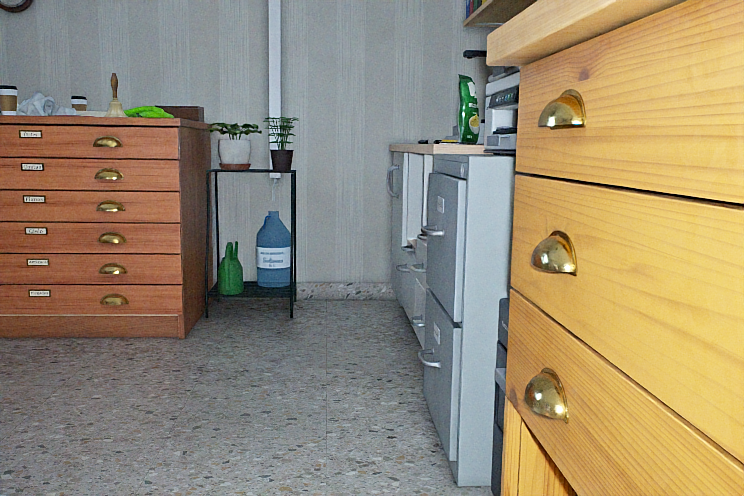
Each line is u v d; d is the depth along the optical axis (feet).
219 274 9.685
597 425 2.092
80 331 8.619
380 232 10.888
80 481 4.983
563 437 2.391
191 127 8.874
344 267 10.935
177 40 10.274
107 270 8.308
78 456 5.377
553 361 2.501
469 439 4.936
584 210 2.208
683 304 1.592
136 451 5.479
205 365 7.623
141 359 7.799
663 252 1.688
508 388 3.115
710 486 1.476
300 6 10.311
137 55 10.270
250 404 6.503
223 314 9.905
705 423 1.497
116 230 8.325
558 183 2.457
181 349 8.199
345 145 10.654
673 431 1.635
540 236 2.661
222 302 10.651
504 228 4.725
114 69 10.279
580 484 2.229
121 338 8.620
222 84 10.407
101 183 8.233
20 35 10.127
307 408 6.425
